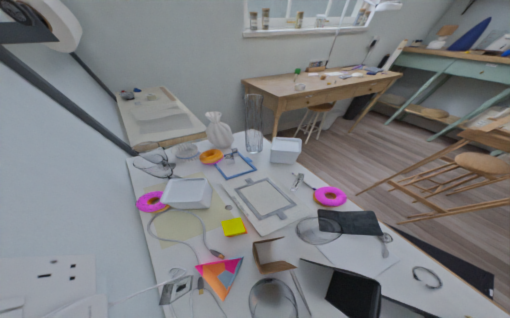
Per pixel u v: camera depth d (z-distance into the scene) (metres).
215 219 0.353
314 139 1.899
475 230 1.107
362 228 0.314
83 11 0.680
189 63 1.001
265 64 1.206
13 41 0.280
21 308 0.112
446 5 1.407
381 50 1.556
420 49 1.493
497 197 1.303
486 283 0.884
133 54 0.860
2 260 0.119
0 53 0.280
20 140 0.223
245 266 0.289
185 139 0.609
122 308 0.201
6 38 0.274
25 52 0.385
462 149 1.754
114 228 0.277
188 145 0.509
